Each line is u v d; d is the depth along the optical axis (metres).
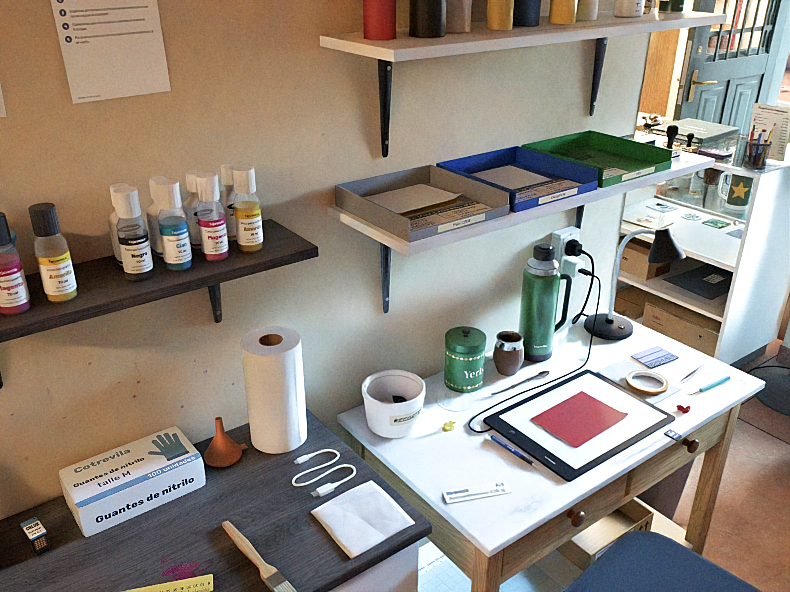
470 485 1.408
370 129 1.397
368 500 1.266
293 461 1.364
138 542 1.183
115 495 1.195
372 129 1.399
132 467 1.251
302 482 1.312
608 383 1.718
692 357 1.836
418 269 1.610
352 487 1.300
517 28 1.350
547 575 1.867
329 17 1.260
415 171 1.480
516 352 1.718
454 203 1.398
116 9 1.053
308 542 1.182
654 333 1.946
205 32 1.142
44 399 1.204
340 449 1.396
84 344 1.211
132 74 1.098
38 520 1.170
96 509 1.183
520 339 1.723
